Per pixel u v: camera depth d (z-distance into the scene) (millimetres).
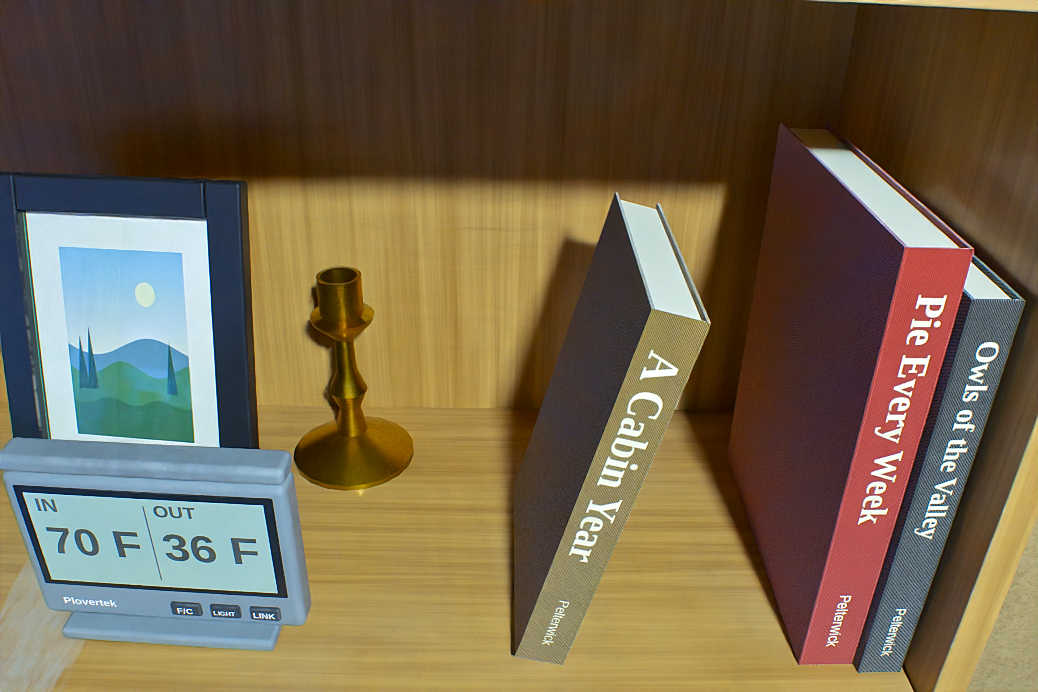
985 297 368
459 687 456
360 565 534
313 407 683
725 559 545
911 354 378
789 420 497
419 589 517
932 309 367
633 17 550
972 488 407
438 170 596
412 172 597
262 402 685
